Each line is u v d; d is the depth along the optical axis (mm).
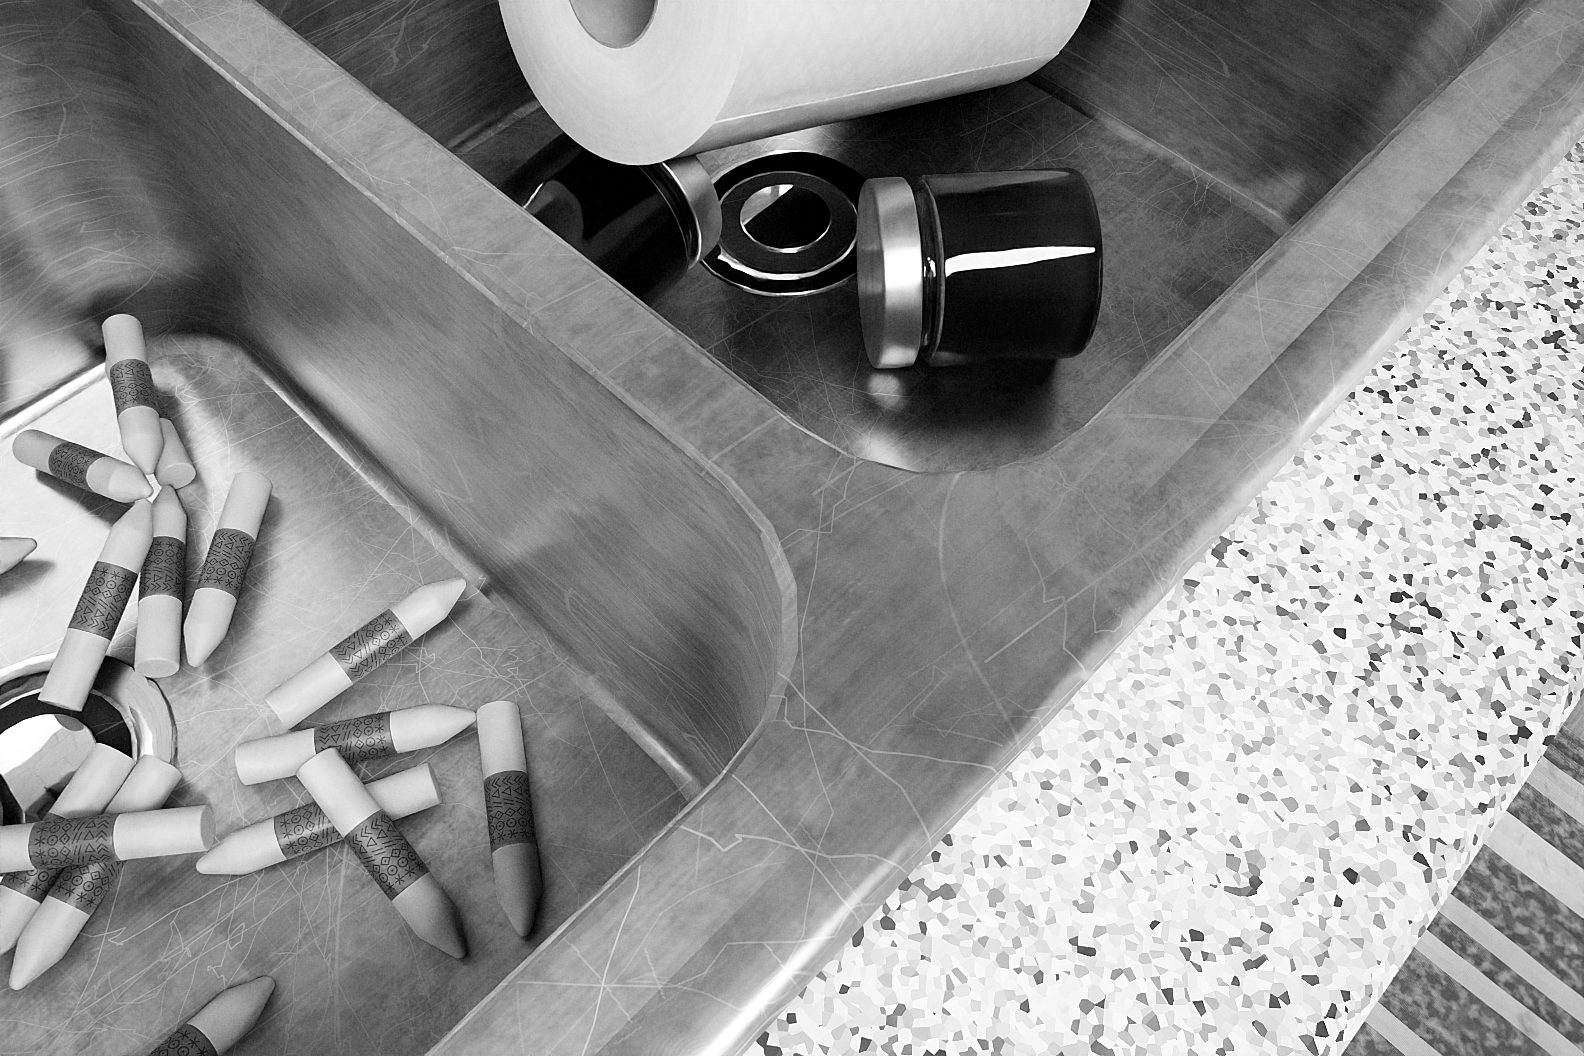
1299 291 311
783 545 270
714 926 227
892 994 224
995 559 269
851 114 488
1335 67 506
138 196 464
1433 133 344
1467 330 309
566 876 404
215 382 508
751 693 323
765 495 277
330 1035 377
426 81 551
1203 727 252
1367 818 242
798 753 245
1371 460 287
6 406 491
